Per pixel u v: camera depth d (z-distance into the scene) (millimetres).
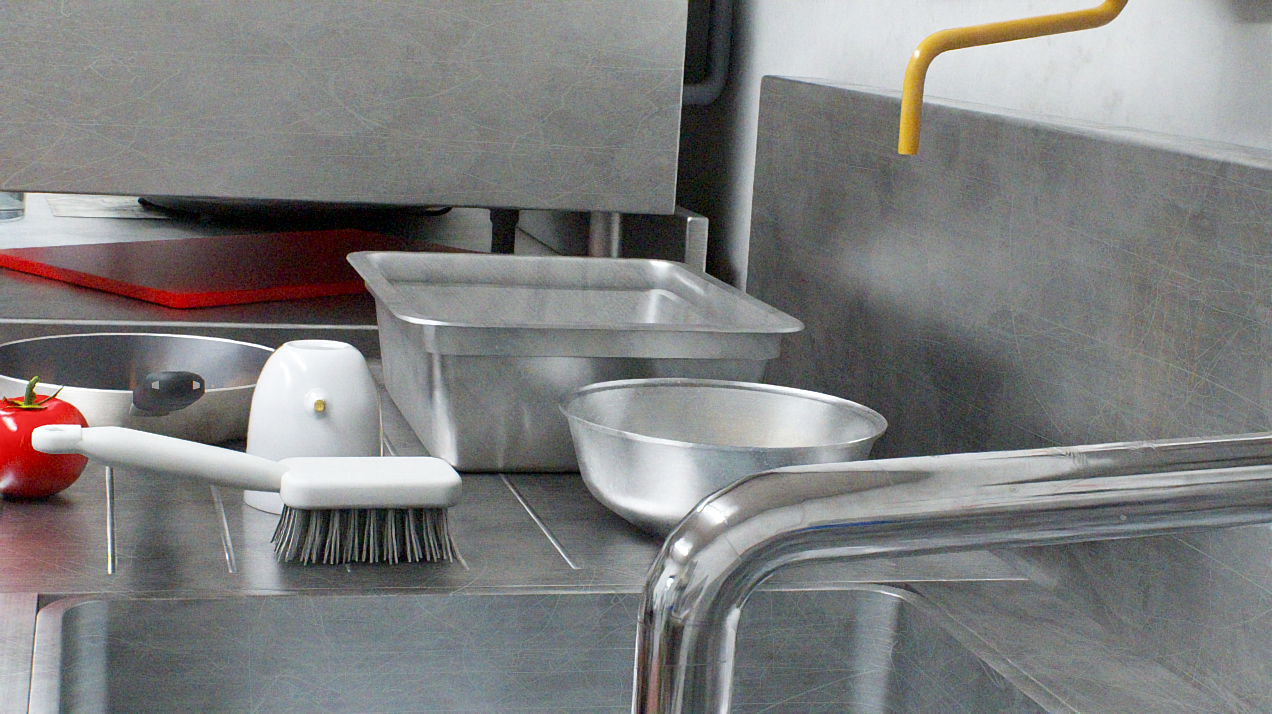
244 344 1454
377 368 1549
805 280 1494
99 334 1454
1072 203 1089
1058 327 1103
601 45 1726
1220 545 942
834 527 428
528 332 1261
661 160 1758
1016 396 1152
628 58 1734
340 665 1026
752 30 1796
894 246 1330
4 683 865
